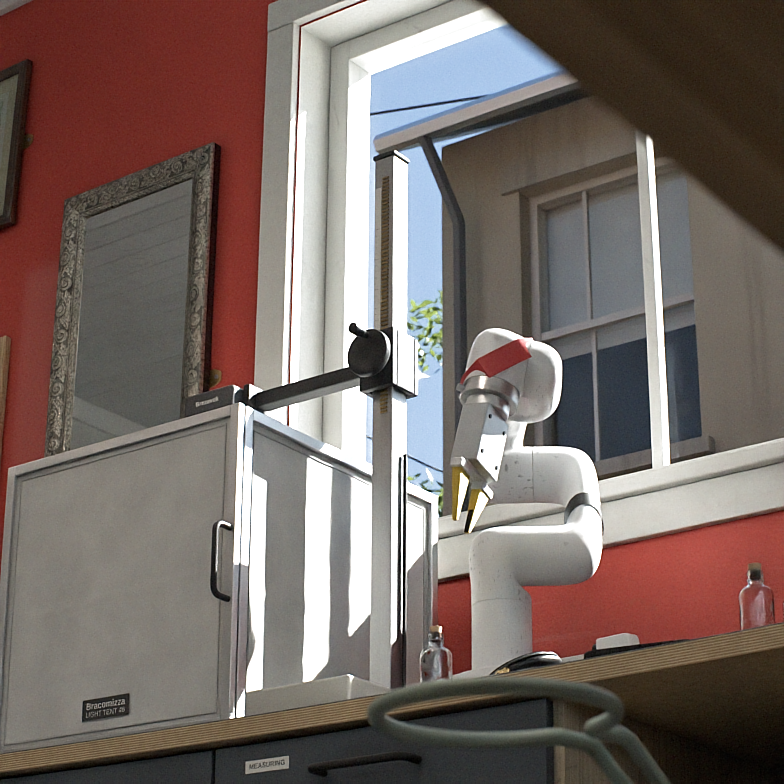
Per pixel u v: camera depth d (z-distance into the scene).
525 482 2.828
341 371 2.991
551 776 2.247
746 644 2.129
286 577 2.781
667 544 2.946
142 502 2.830
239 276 3.668
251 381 3.565
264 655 2.702
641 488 2.970
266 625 2.720
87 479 2.915
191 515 2.764
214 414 2.791
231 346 3.623
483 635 2.624
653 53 0.487
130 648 2.756
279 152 3.682
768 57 0.487
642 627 2.927
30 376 3.937
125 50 4.087
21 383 3.947
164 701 2.687
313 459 2.893
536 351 2.648
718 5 0.467
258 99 3.791
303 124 3.717
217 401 3.070
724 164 0.539
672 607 2.907
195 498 2.770
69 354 3.848
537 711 2.273
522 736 1.193
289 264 3.590
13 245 4.103
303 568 2.817
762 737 2.508
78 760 2.670
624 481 2.991
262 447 2.803
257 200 3.703
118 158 3.986
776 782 2.693
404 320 2.982
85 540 2.877
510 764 2.272
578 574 2.660
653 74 0.496
